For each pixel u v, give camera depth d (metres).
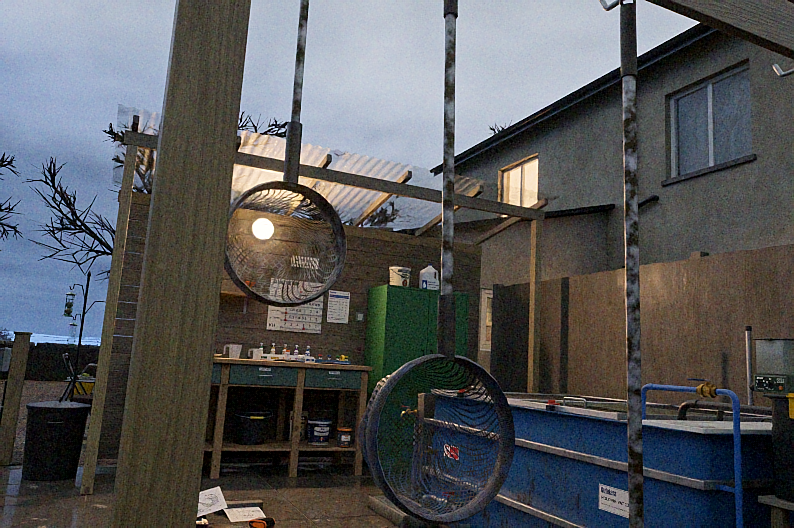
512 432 0.811
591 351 5.157
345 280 5.818
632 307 0.981
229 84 0.612
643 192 8.385
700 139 7.968
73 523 3.209
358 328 5.812
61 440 4.212
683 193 7.780
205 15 0.610
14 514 3.309
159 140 0.606
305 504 3.930
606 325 5.041
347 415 5.663
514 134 10.931
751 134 7.317
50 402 4.314
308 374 4.943
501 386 6.262
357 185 4.884
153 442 0.543
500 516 3.159
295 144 0.764
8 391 4.669
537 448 2.913
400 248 6.102
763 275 3.865
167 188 0.575
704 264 4.265
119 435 4.857
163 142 0.579
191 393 0.562
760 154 6.890
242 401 5.285
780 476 2.060
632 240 1.000
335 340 5.704
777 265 3.795
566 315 5.496
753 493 2.243
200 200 0.586
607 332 5.015
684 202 7.749
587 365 5.177
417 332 5.569
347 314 5.780
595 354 5.114
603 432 2.588
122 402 4.894
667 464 2.282
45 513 3.364
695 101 8.112
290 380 4.875
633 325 0.976
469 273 6.408
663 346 4.494
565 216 8.887
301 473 4.977
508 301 6.328
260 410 5.161
